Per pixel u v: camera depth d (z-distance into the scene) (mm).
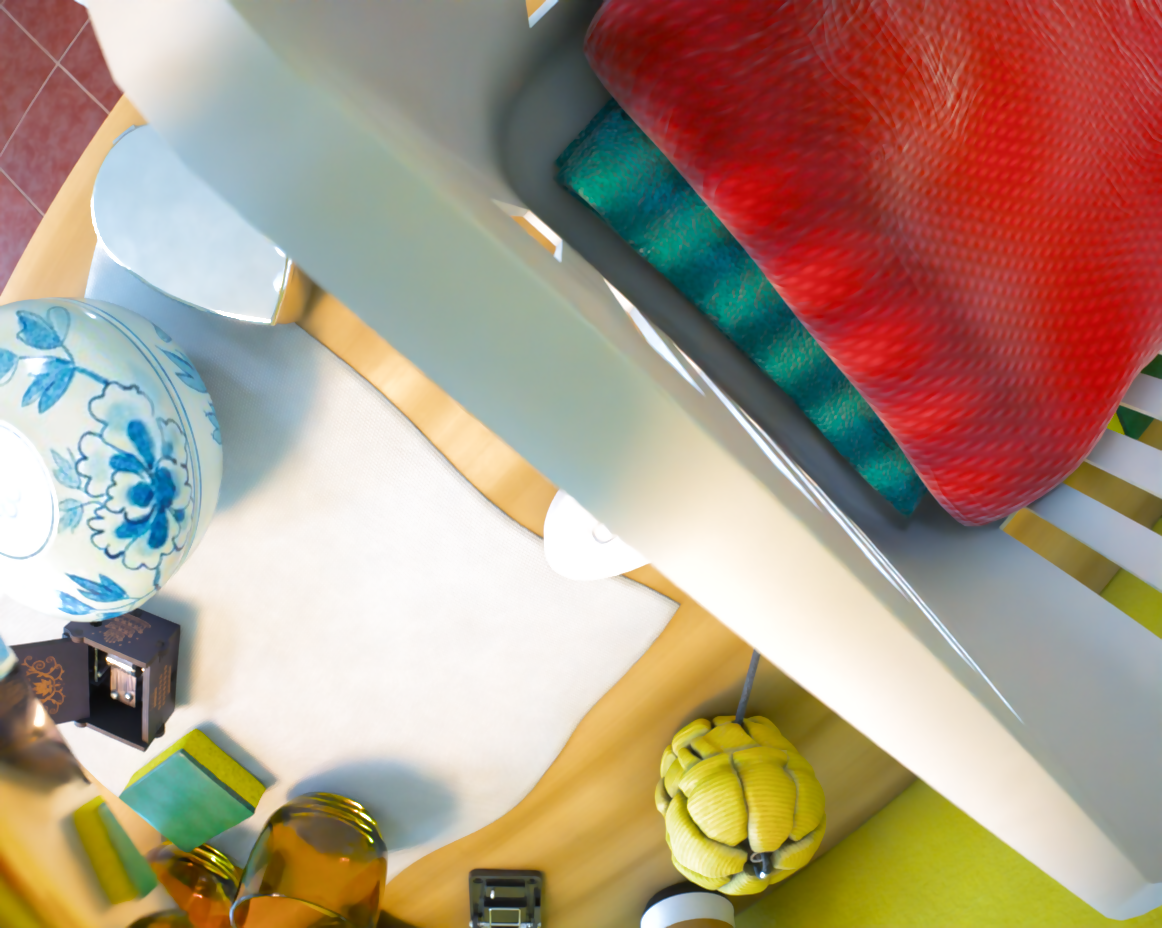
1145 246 231
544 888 368
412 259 60
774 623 73
